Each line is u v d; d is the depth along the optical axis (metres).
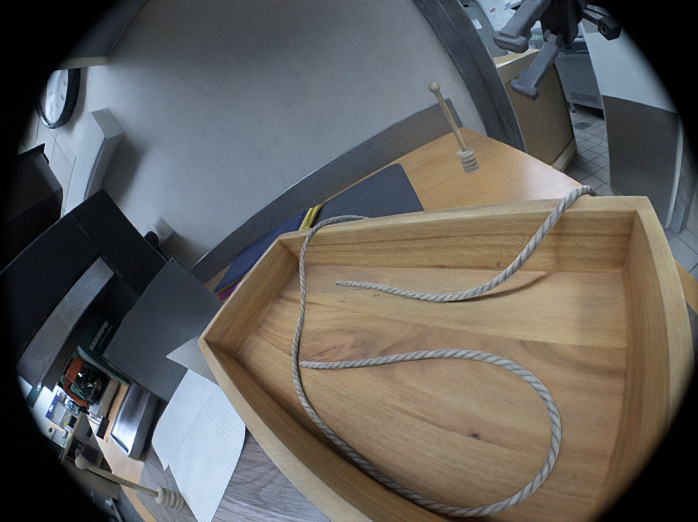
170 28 0.229
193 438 0.178
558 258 0.098
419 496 0.066
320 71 0.335
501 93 0.327
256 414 0.098
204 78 0.318
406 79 0.341
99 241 0.264
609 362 0.058
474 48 0.280
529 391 0.077
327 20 0.272
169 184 0.450
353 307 0.181
